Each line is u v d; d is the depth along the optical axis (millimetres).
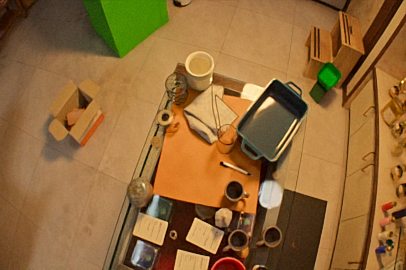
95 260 1499
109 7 1618
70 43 2188
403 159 1207
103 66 2073
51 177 1699
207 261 755
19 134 1821
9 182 1655
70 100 1685
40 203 1617
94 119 1778
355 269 1115
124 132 1851
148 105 1936
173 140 899
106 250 1532
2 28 2154
